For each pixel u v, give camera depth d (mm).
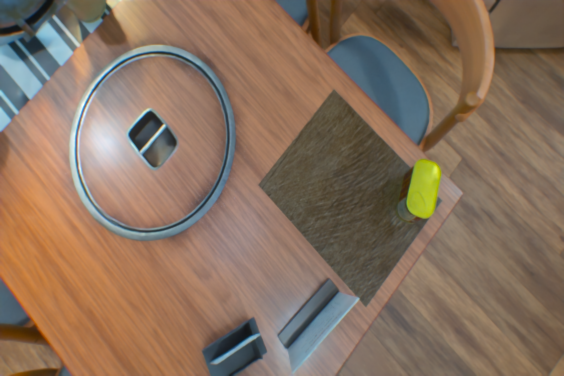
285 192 881
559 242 1577
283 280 848
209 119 917
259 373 817
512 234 1587
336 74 928
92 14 939
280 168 891
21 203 891
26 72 945
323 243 859
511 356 1507
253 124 911
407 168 884
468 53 959
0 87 940
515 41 1631
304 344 698
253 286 847
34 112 928
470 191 1621
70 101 931
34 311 849
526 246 1577
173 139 948
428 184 795
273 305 840
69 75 943
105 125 920
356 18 1767
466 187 1624
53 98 933
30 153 911
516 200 1610
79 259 866
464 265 1570
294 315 835
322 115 910
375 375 1507
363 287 841
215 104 923
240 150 901
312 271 850
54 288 856
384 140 897
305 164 891
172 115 920
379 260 850
